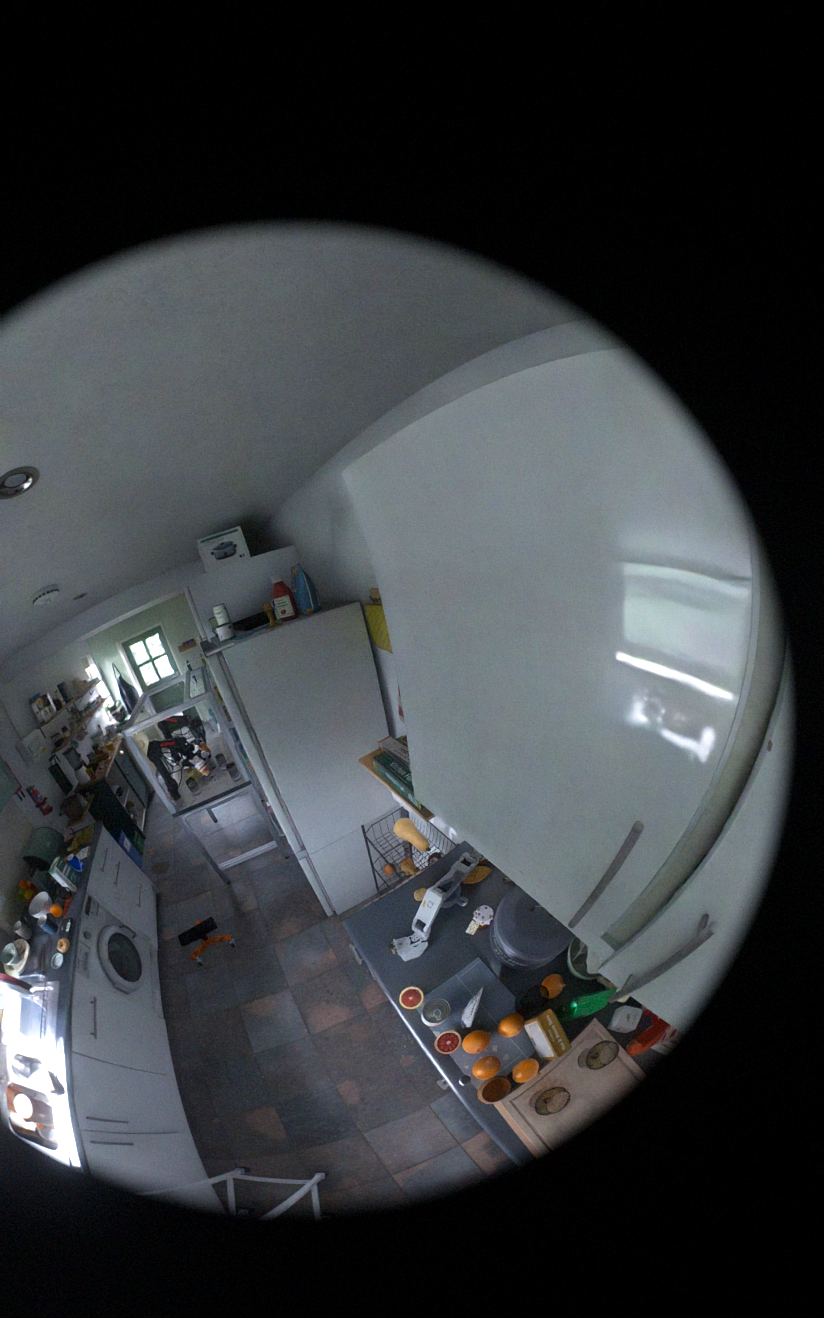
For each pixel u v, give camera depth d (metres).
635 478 0.077
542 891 0.367
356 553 1.050
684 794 0.118
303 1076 0.830
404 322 0.165
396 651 0.565
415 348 0.236
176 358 0.203
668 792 0.139
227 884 2.250
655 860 0.151
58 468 0.337
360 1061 0.856
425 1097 0.552
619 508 0.110
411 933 0.789
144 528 0.973
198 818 3.151
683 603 0.089
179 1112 0.570
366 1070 0.798
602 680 0.204
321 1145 0.401
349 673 1.181
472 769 0.480
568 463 0.129
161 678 5.373
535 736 0.322
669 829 0.135
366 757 1.296
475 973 0.581
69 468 0.360
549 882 0.344
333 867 1.536
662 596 0.108
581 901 0.274
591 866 0.256
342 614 1.090
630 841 0.169
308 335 0.210
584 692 0.231
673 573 0.088
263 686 1.080
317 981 1.373
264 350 0.237
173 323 0.125
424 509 0.330
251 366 0.276
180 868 2.529
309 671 1.121
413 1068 0.734
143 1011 1.074
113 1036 0.737
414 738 0.635
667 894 0.130
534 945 0.489
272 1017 1.204
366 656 1.182
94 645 4.528
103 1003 0.867
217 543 1.423
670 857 0.136
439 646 0.444
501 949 0.566
